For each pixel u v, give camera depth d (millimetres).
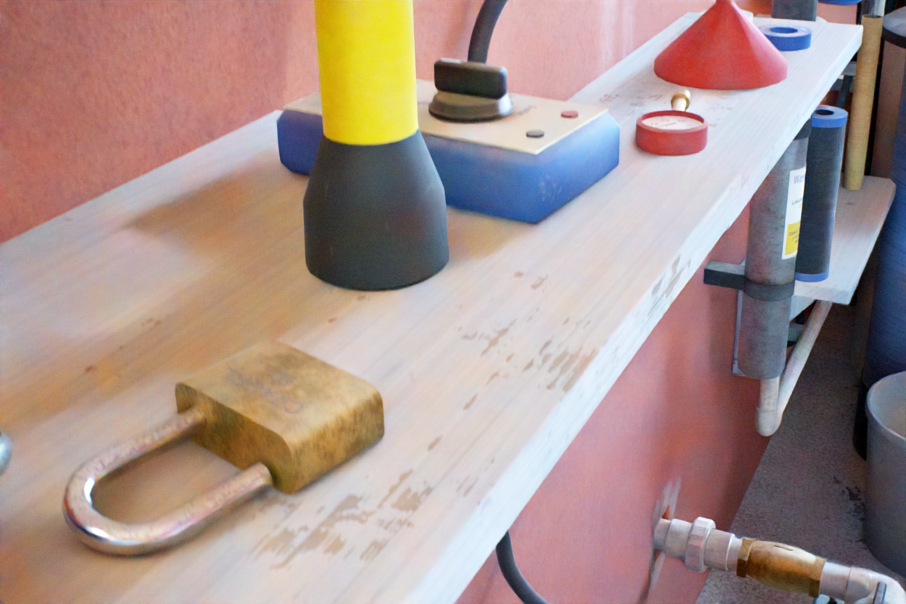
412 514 297
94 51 496
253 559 283
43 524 298
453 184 475
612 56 1100
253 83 601
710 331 1686
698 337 1623
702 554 1557
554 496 1162
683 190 498
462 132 479
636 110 972
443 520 295
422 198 411
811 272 1719
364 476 313
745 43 1027
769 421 1717
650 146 871
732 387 1908
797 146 1453
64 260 448
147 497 307
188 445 329
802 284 1724
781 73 1033
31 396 356
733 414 1955
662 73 1052
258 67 603
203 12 556
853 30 1201
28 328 397
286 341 384
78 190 501
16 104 463
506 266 433
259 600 269
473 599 1007
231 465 320
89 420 342
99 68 501
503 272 428
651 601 1631
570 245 449
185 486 311
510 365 366
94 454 326
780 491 2201
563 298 407
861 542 2059
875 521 1993
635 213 476
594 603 1363
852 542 2060
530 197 458
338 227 407
